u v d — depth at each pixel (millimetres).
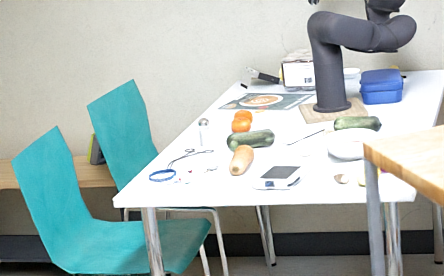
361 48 3280
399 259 2716
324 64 3320
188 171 2934
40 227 3115
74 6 4155
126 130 3828
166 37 4089
